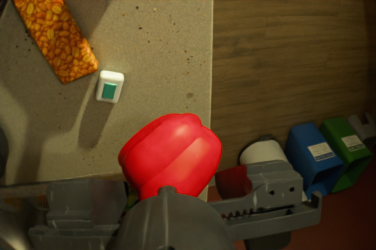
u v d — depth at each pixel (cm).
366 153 165.4
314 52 148.2
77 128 33.9
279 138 196.0
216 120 170.2
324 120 193.1
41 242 13.5
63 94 30.0
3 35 23.2
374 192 187.9
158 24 26.9
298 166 184.1
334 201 187.6
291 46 142.6
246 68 147.5
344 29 140.0
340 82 169.4
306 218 14.2
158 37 27.9
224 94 157.1
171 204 11.9
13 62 25.7
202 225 10.3
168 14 26.3
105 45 27.2
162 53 29.3
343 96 179.7
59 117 32.1
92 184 16.0
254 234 14.1
